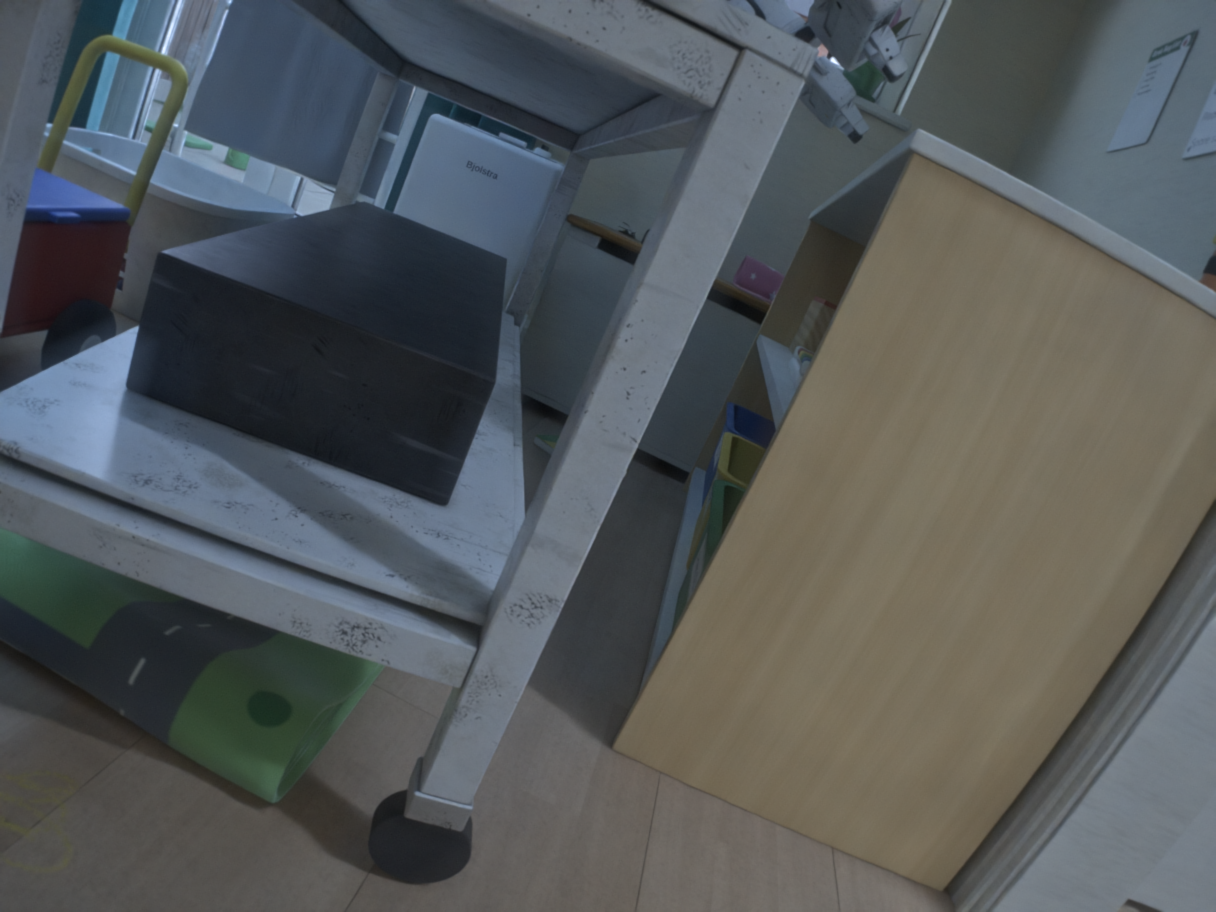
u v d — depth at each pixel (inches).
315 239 28.92
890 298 24.27
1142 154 41.89
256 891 17.75
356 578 17.18
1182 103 38.70
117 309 47.80
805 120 71.17
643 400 15.81
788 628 27.29
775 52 13.77
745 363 61.67
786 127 71.61
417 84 48.58
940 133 69.29
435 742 18.77
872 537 26.08
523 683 17.80
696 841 26.53
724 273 75.70
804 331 54.74
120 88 85.77
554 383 66.35
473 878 21.20
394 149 61.35
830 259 58.80
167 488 16.69
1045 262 23.16
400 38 36.00
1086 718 26.15
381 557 18.20
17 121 12.71
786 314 60.29
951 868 28.43
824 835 28.97
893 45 28.18
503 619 17.16
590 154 44.87
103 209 34.17
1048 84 66.42
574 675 33.34
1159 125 40.82
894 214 23.68
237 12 60.34
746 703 28.21
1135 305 22.92
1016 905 26.43
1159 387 23.32
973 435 24.76
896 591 26.35
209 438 19.69
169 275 19.11
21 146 13.18
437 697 28.13
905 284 24.10
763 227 74.10
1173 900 31.72
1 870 14.79
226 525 16.48
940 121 69.04
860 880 27.76
